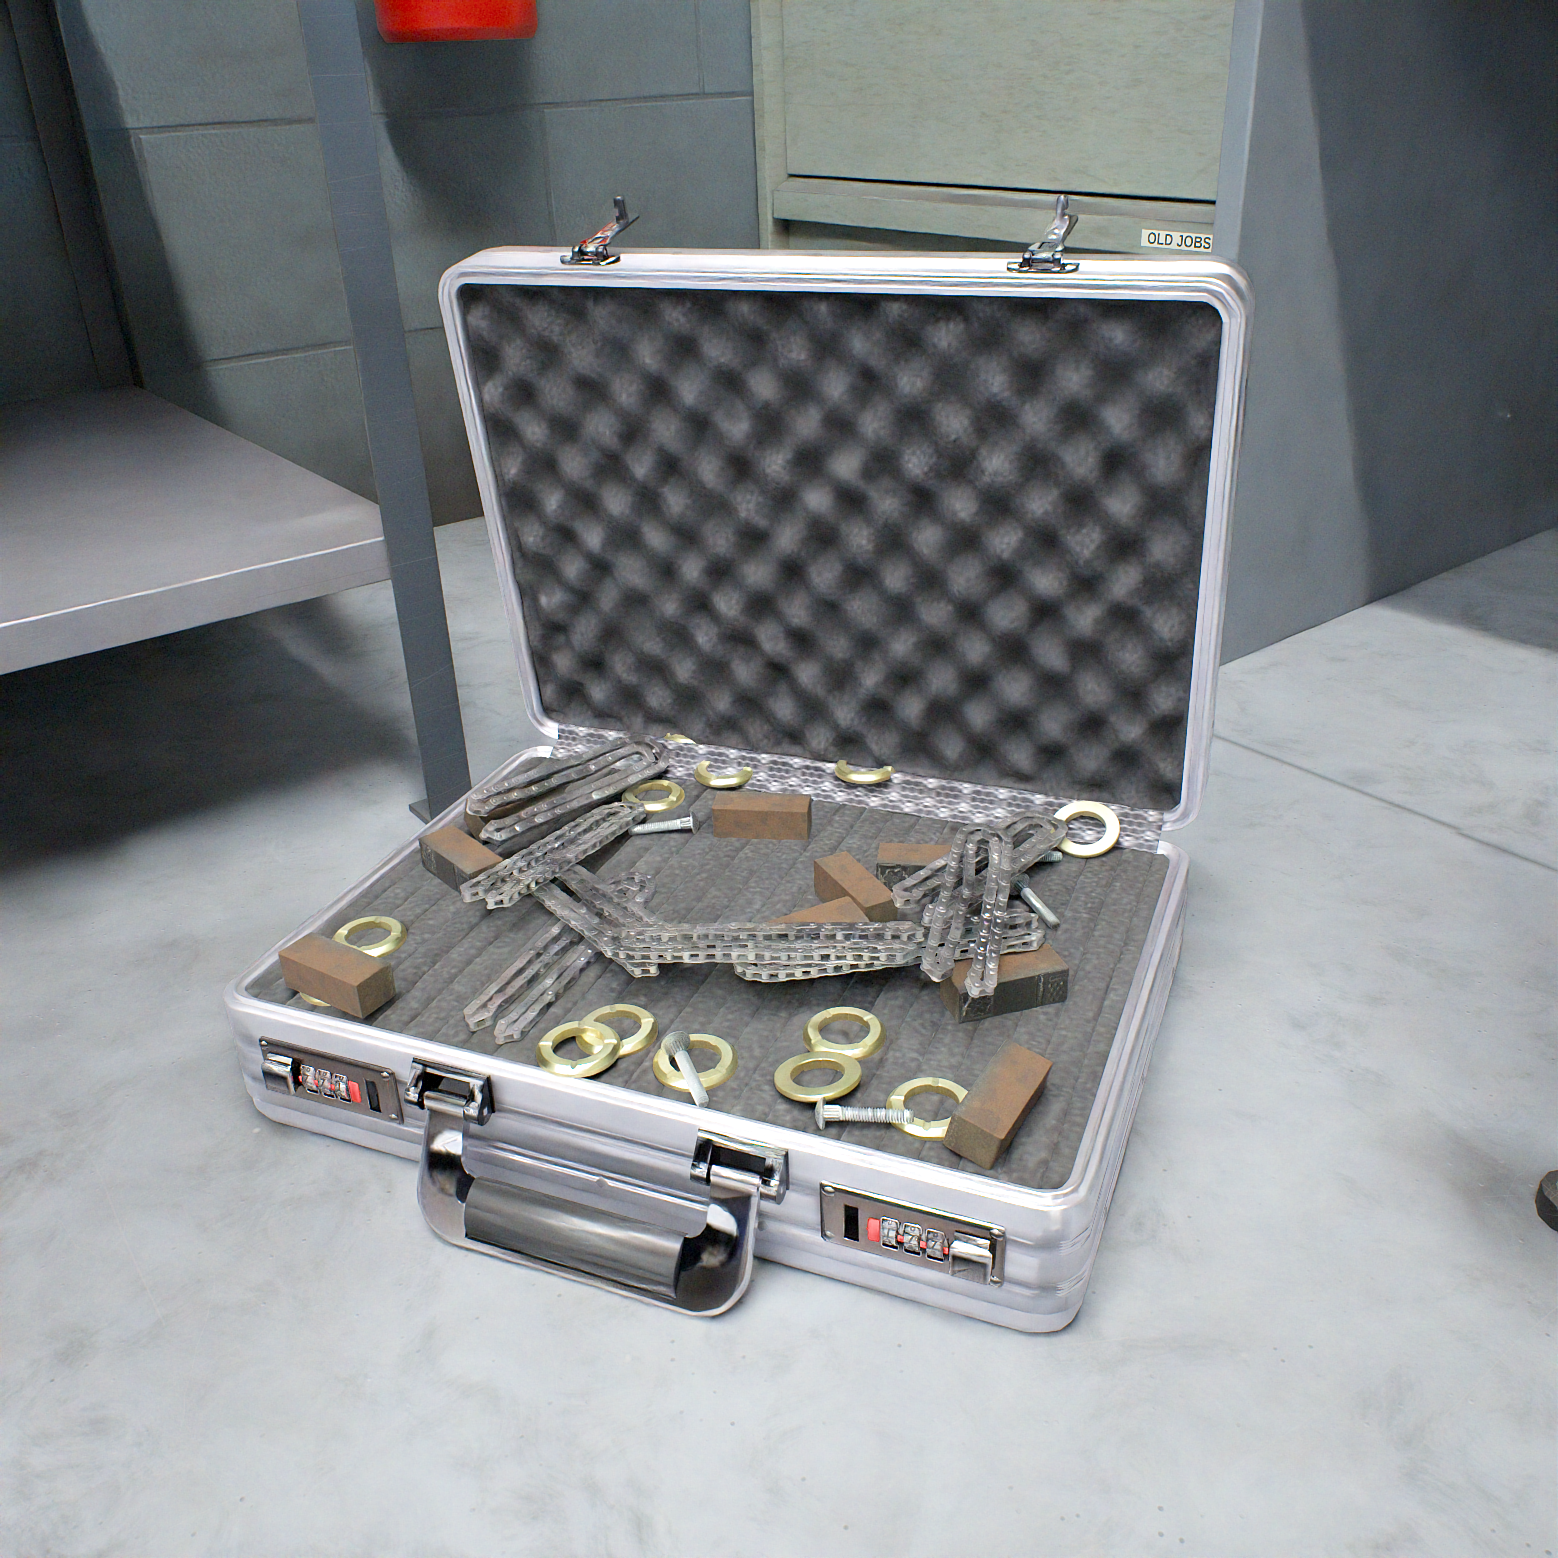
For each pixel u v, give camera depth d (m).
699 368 0.808
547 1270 0.662
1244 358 0.694
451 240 1.629
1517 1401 0.585
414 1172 0.729
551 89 1.641
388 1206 0.708
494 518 0.910
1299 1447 0.570
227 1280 0.668
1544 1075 0.764
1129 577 0.776
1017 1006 0.704
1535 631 1.316
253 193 1.485
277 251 1.518
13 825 1.083
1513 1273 0.645
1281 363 1.172
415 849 0.871
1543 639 1.299
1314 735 1.140
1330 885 0.941
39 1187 0.729
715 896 0.811
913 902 0.738
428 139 1.575
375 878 0.839
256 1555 0.544
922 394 0.760
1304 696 1.207
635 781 0.918
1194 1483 0.557
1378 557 1.371
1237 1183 0.701
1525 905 0.911
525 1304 0.649
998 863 0.765
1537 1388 0.590
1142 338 0.706
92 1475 0.578
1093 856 0.831
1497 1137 0.723
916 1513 0.550
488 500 0.902
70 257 1.391
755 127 1.805
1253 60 1.033
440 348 1.664
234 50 1.429
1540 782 1.057
